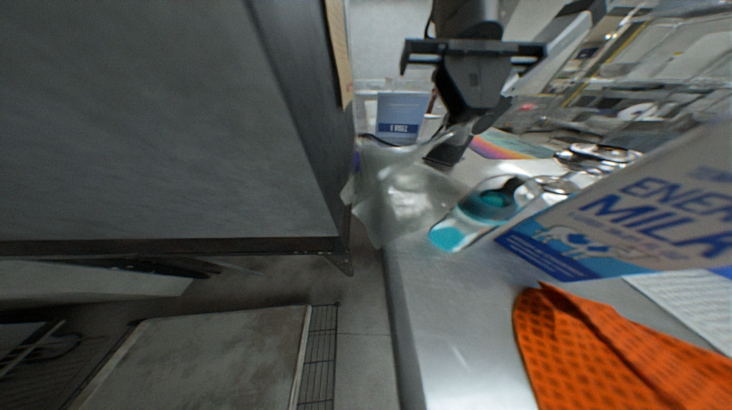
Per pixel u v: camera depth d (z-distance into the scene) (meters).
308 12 0.143
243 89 0.097
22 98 0.099
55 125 0.114
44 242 0.316
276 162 0.147
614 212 0.116
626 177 0.105
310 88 0.145
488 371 0.118
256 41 0.080
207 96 0.100
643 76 2.876
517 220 0.245
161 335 0.584
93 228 0.259
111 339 0.712
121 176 0.159
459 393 0.110
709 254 0.095
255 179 0.166
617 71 1.432
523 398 0.108
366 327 0.753
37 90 0.095
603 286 0.168
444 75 0.170
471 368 0.119
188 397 0.472
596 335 0.123
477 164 0.405
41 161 0.141
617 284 0.169
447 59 0.149
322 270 0.974
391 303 0.161
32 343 0.578
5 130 0.116
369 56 2.495
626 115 1.411
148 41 0.079
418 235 0.220
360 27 2.226
